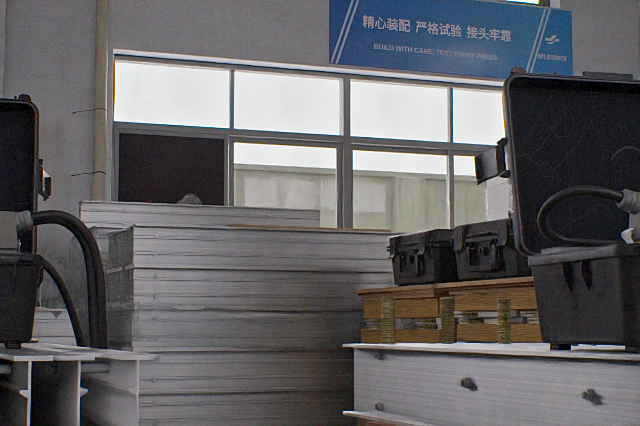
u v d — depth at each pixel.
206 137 8.308
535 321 4.357
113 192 8.116
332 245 6.071
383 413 2.807
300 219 7.358
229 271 5.859
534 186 2.443
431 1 8.909
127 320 5.817
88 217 6.882
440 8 8.932
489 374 2.330
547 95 2.511
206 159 8.299
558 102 2.514
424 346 2.601
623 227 2.471
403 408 2.702
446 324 2.955
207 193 8.279
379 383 2.835
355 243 6.113
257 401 5.848
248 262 5.900
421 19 8.864
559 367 2.093
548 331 2.256
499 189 8.300
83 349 2.234
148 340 5.682
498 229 4.577
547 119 2.495
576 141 2.499
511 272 4.543
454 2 8.980
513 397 2.240
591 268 2.074
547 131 2.487
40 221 2.434
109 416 2.009
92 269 2.460
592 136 2.512
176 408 5.703
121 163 8.078
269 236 5.953
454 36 8.953
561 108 2.511
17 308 2.261
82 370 2.001
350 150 8.722
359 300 6.096
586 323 2.105
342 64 8.603
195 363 5.756
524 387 2.203
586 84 2.514
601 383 1.970
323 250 6.051
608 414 1.948
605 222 2.463
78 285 7.051
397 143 8.869
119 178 8.063
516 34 9.153
